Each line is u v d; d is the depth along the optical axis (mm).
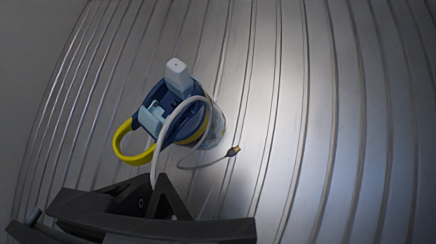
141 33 444
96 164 353
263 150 239
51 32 552
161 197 93
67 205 66
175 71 148
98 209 63
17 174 459
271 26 306
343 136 190
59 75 543
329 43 245
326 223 155
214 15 371
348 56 222
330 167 190
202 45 356
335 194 166
